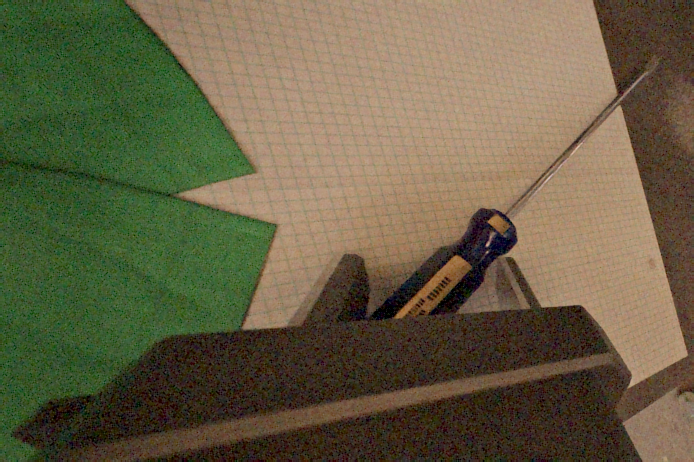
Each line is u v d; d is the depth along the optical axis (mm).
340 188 123
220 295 101
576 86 193
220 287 101
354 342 59
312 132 121
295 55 121
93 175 91
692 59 265
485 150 157
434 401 56
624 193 203
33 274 81
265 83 115
